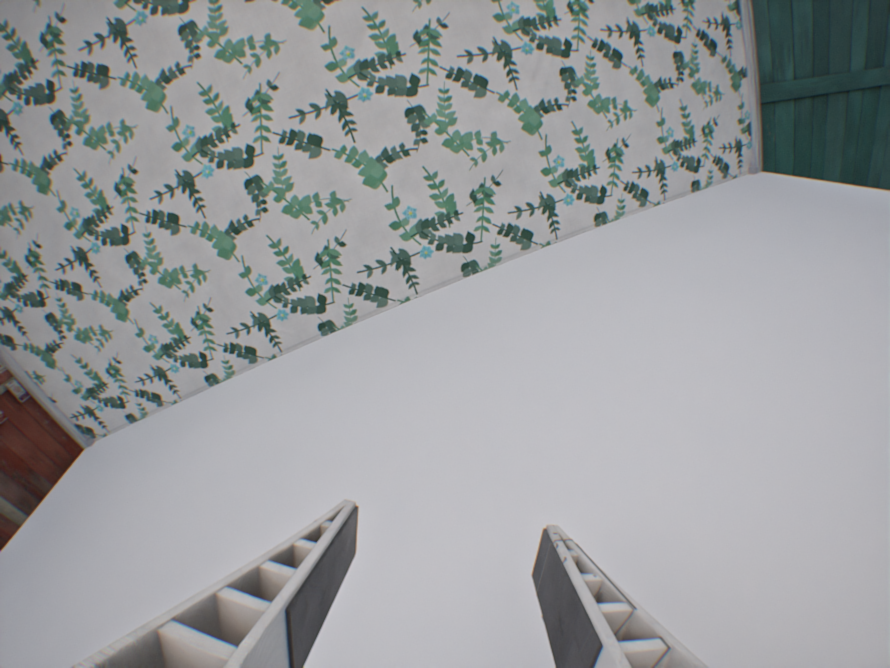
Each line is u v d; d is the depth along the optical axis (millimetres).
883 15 701
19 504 1288
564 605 65
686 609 138
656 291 406
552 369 359
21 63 292
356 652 172
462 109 508
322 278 585
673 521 185
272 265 555
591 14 459
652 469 223
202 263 522
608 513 210
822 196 451
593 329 390
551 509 230
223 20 362
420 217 575
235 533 288
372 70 453
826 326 245
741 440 207
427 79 476
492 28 452
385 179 536
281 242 542
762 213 476
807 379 215
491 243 621
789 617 109
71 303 476
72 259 446
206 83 399
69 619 216
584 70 506
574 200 615
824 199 440
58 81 323
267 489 334
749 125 604
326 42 417
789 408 205
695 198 625
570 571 70
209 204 484
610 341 362
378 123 493
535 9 445
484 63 478
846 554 116
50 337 488
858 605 96
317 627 61
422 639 173
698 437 227
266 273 558
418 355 470
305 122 467
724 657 110
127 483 418
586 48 487
